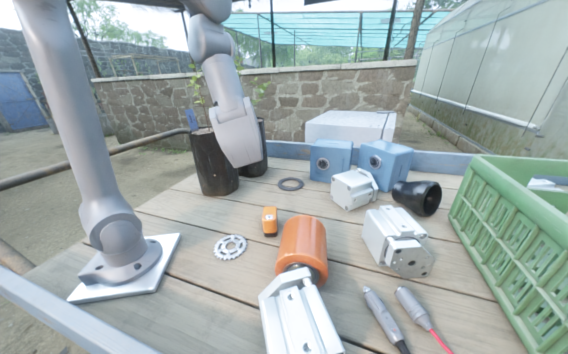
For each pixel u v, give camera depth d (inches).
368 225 15.55
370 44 462.52
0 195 88.58
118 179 99.23
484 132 99.07
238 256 15.62
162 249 15.97
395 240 13.48
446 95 147.27
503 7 97.04
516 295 11.81
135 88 126.10
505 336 10.40
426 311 10.78
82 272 13.13
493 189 13.36
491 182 13.23
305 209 21.06
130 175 103.12
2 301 44.12
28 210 76.95
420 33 313.51
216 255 15.90
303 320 8.48
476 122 106.78
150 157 126.76
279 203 22.25
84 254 16.58
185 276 14.32
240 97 15.08
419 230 13.46
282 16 266.99
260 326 11.26
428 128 166.91
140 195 83.98
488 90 100.02
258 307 12.38
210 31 14.24
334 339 8.06
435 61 178.23
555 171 14.37
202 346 10.51
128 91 129.50
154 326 11.47
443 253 15.33
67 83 9.82
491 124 94.83
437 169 27.23
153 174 102.91
